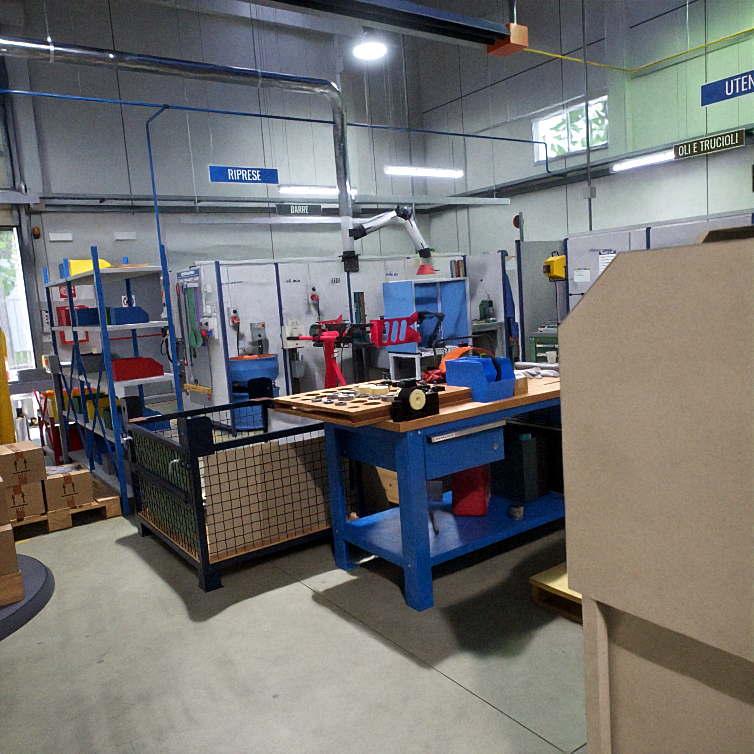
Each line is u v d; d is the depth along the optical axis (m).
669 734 1.367
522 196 11.968
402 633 2.857
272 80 7.790
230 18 11.400
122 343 10.840
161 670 2.707
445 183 13.558
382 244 13.484
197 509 3.352
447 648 2.713
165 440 3.621
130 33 10.490
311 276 8.600
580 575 1.433
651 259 1.202
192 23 11.035
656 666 1.371
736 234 1.641
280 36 11.945
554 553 3.572
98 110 10.291
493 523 3.452
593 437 1.358
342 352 8.938
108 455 5.571
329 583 3.407
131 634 3.026
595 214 10.784
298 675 2.598
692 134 9.337
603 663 1.441
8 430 6.604
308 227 12.497
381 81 13.236
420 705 2.355
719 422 1.139
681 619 1.248
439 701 2.369
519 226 7.333
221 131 11.428
